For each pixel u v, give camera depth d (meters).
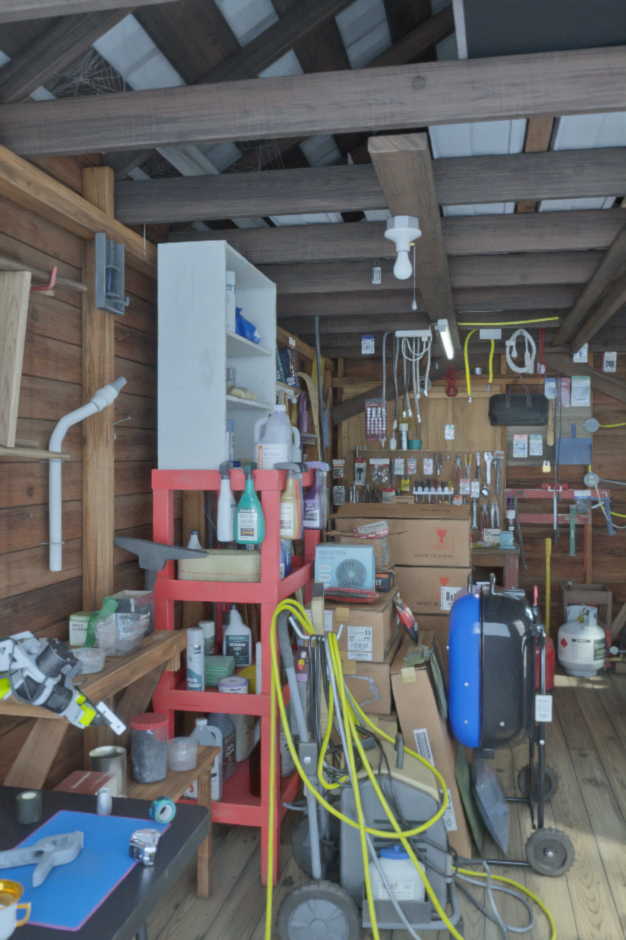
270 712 2.754
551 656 5.087
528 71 1.791
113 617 2.431
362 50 3.063
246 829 3.198
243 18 2.501
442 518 3.917
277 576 2.757
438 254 2.894
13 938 1.237
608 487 6.095
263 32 2.577
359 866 2.400
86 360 2.567
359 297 4.330
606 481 6.081
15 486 2.204
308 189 2.516
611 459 6.088
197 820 1.652
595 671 5.464
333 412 6.393
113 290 2.578
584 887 2.759
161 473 2.819
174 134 1.960
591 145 2.331
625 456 6.068
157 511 2.829
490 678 2.949
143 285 3.038
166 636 2.524
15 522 2.205
